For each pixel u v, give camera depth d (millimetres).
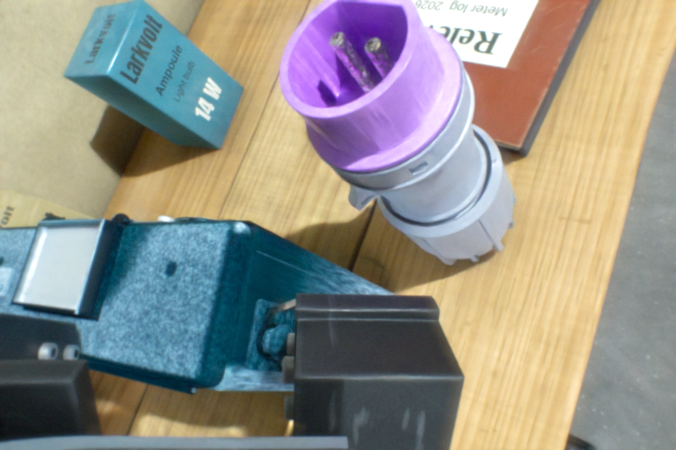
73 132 413
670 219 840
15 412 57
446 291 258
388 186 153
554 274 234
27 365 58
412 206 186
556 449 209
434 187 167
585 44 265
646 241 847
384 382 64
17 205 300
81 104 414
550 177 251
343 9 142
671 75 923
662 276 817
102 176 445
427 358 68
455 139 145
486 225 203
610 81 251
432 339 73
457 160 163
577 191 241
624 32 257
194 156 408
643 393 778
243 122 391
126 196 438
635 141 235
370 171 144
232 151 386
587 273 226
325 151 153
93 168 435
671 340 783
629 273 843
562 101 261
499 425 223
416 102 129
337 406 66
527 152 257
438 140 137
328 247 307
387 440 69
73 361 59
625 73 249
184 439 55
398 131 134
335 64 159
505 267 247
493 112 265
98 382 373
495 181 192
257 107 389
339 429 67
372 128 130
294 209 332
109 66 301
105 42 316
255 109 389
